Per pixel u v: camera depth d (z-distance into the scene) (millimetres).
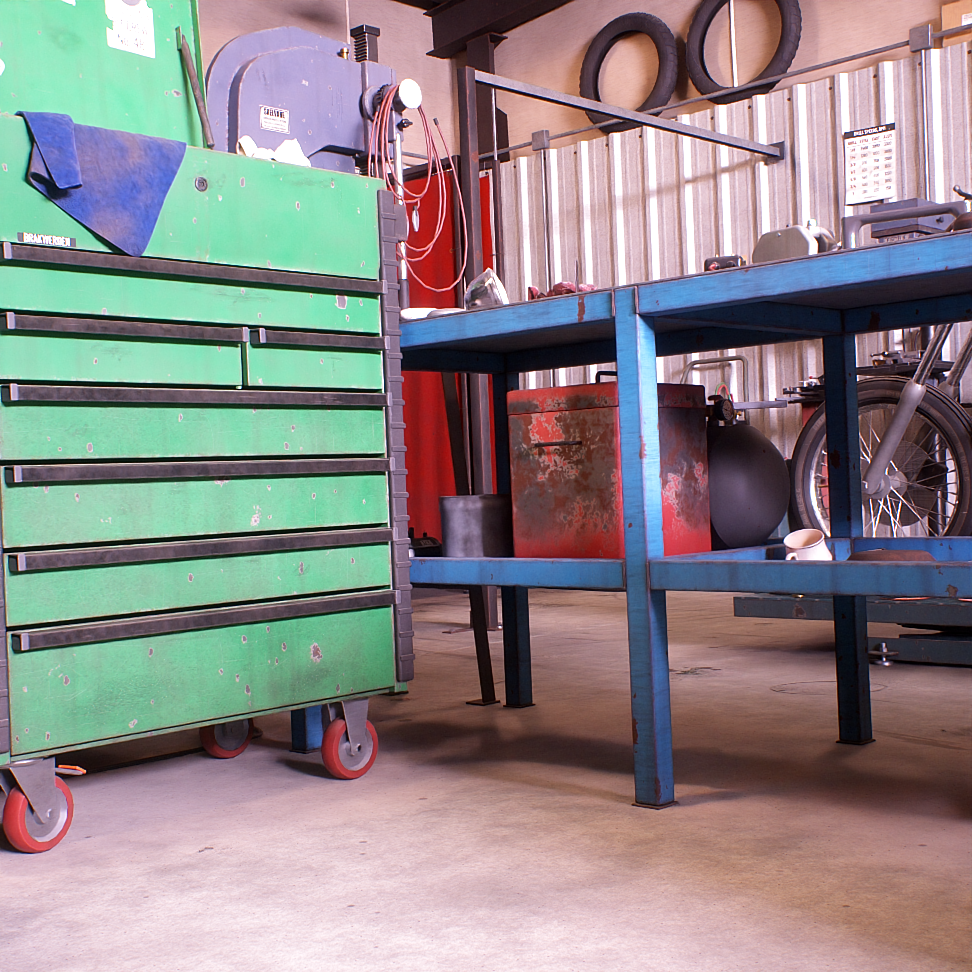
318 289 2643
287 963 1710
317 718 3084
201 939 1817
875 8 6863
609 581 2471
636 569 2428
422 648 4943
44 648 2225
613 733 3145
